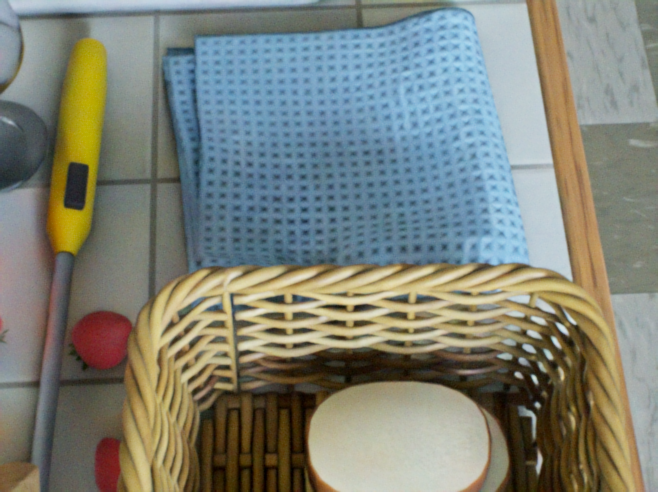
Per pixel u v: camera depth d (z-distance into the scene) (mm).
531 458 535
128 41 650
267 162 601
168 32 653
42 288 579
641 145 1697
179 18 657
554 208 603
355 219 586
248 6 659
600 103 1730
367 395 506
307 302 506
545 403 529
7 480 515
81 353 544
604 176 1672
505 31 656
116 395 553
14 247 589
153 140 619
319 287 493
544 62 645
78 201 569
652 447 1486
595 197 1655
